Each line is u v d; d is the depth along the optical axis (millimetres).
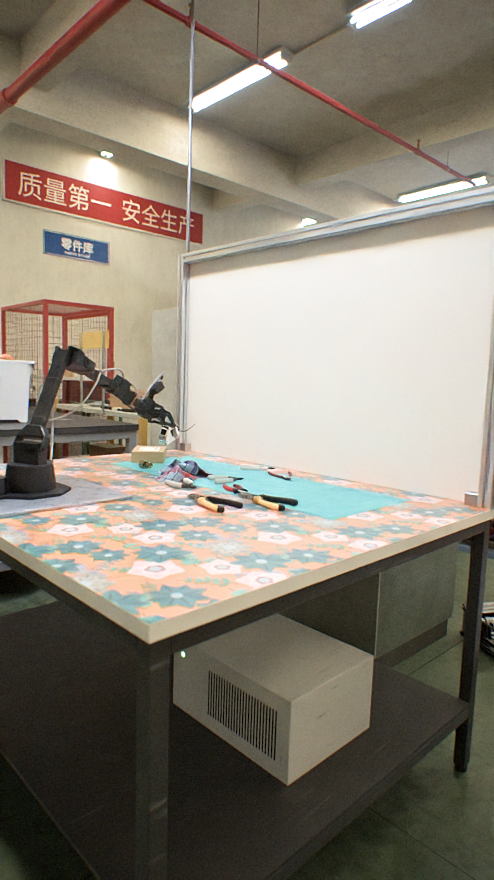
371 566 1193
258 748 1351
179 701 1577
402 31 3999
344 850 1388
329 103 4203
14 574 3202
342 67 4493
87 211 6272
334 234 1944
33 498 1483
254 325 2268
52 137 5939
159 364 3153
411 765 1425
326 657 1474
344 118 5376
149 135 5080
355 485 1880
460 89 4765
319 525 1350
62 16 3732
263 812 1206
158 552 1106
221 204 7348
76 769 1319
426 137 5215
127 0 2841
